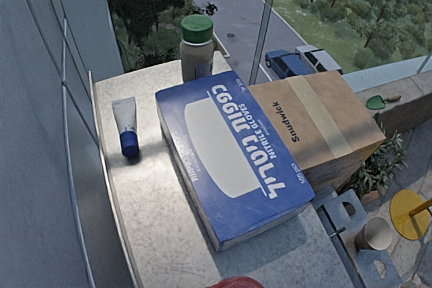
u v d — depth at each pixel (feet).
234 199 0.910
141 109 1.369
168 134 1.091
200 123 1.072
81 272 0.908
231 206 0.896
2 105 0.677
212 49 1.272
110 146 1.242
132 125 1.236
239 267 0.980
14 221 0.577
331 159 1.606
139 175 1.171
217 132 1.053
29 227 0.649
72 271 0.829
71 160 1.322
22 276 0.510
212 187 0.930
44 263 0.653
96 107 1.266
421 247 5.038
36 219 0.713
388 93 4.443
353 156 1.742
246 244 1.031
